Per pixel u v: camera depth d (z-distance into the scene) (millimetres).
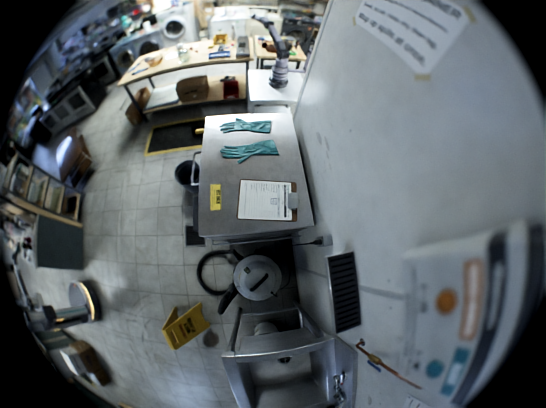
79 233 1203
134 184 1657
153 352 1027
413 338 184
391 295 388
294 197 899
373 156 475
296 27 2281
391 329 354
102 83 1808
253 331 1365
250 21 2086
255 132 1028
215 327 1320
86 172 1544
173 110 2093
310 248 1150
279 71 1269
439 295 156
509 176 89
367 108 458
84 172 1393
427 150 278
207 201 845
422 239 306
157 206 1632
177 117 2056
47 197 846
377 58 342
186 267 1486
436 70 185
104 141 1757
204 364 1119
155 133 1921
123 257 1360
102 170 1617
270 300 1506
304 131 1079
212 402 870
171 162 1824
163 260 1461
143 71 1240
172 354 1085
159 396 693
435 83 203
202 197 847
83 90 1299
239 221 837
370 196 511
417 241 322
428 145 272
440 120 224
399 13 178
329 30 518
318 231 989
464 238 177
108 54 1543
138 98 1937
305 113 1017
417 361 145
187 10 1480
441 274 169
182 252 1529
